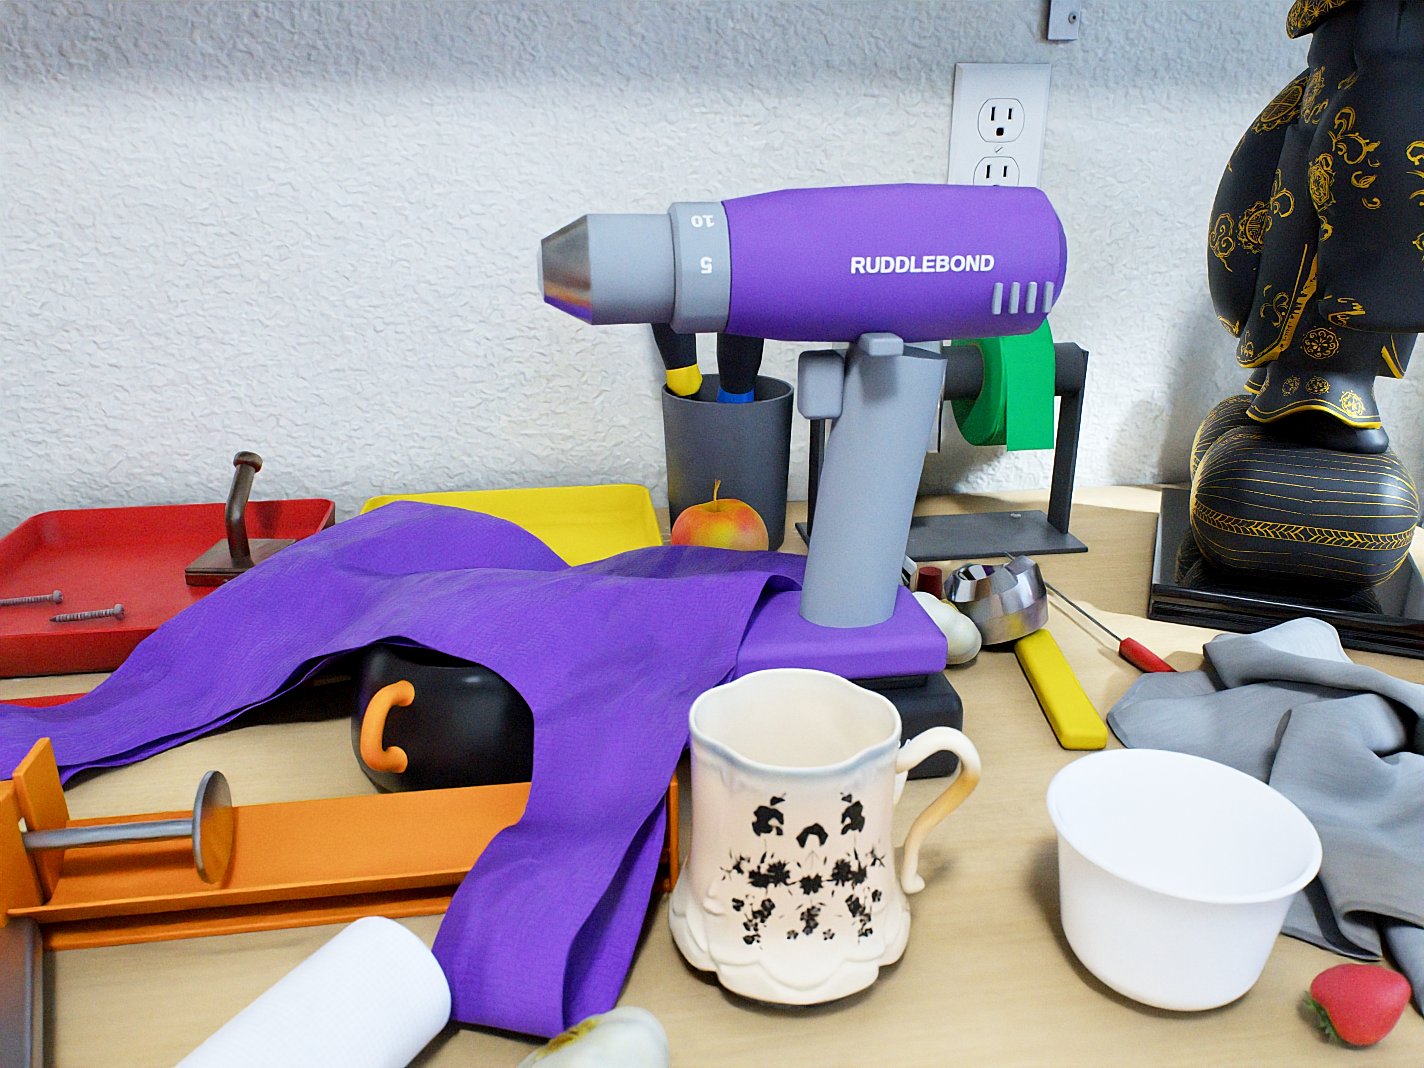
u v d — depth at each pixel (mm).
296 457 804
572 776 425
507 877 376
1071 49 787
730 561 630
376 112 734
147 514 774
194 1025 368
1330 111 579
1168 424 900
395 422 806
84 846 405
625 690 454
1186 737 530
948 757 499
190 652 578
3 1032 339
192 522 780
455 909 372
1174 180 831
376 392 797
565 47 738
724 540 672
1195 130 821
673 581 512
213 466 798
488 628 490
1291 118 641
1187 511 779
